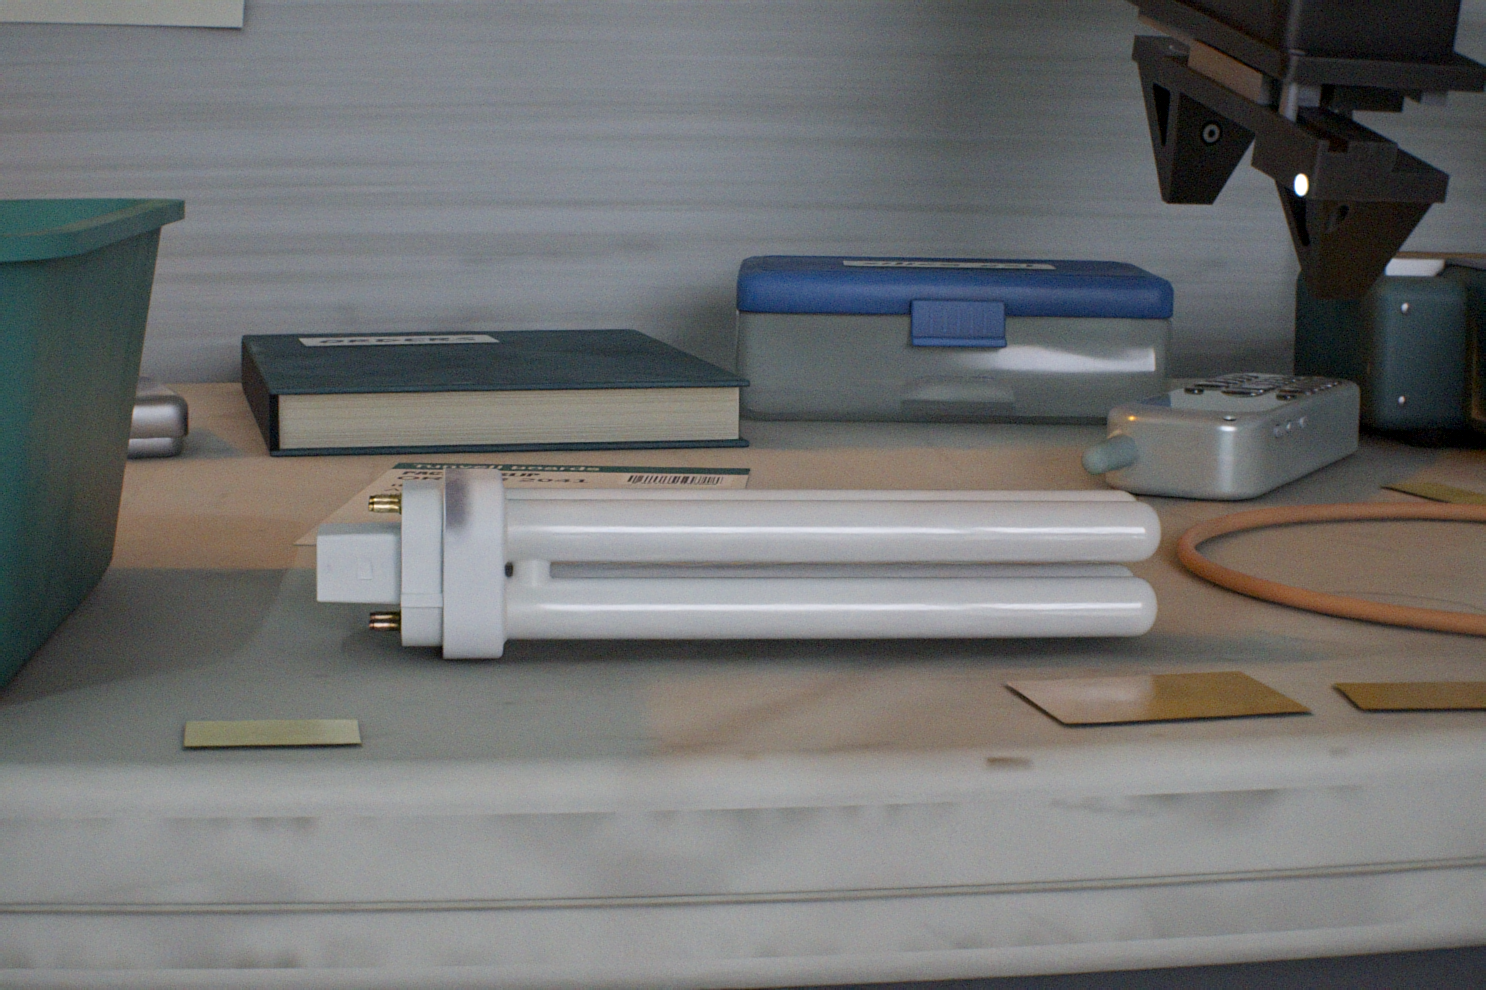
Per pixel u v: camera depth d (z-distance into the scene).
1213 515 0.704
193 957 0.430
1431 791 0.455
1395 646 0.531
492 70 1.047
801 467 0.790
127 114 1.031
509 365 0.872
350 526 0.517
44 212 0.602
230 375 1.051
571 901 0.436
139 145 1.033
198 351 1.048
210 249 1.043
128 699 0.475
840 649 0.528
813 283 0.895
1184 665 0.513
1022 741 0.451
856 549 0.512
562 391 0.822
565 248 1.061
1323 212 0.689
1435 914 0.458
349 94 1.041
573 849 0.436
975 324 0.891
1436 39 0.709
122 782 0.427
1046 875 0.447
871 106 1.069
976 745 0.449
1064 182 1.083
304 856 0.430
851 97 1.067
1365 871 0.454
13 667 0.471
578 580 0.511
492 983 0.439
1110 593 0.519
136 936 0.429
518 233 1.058
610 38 1.051
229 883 0.429
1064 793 0.445
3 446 0.448
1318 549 0.650
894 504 0.515
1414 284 0.838
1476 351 0.832
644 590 0.510
